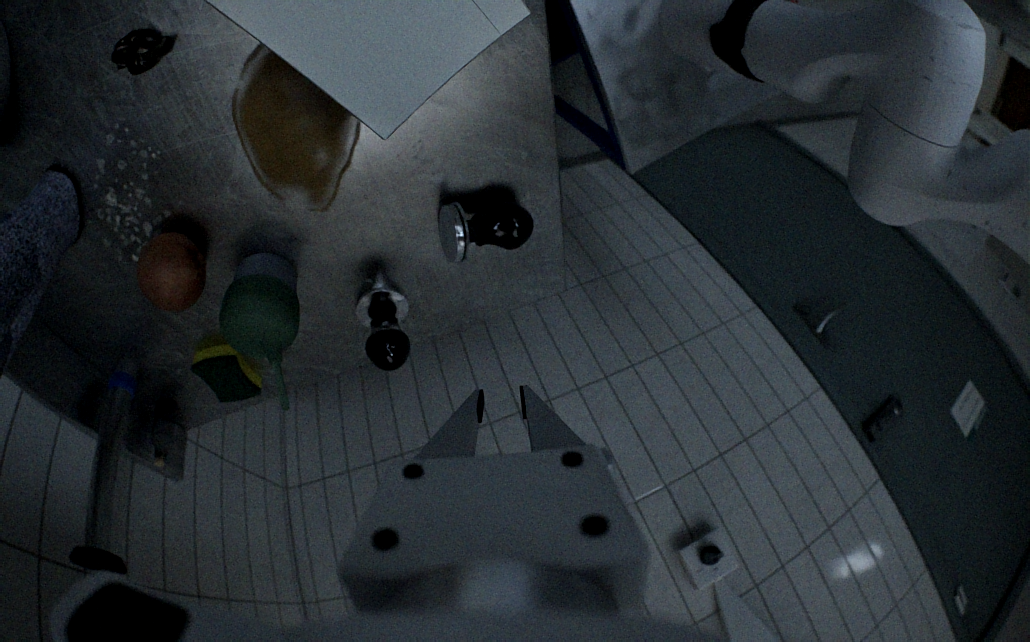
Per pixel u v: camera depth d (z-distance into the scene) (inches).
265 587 19.20
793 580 19.08
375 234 14.48
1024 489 13.30
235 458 23.22
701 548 21.40
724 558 20.60
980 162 5.74
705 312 34.88
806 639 15.88
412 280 16.98
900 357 27.67
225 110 8.60
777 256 38.28
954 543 15.07
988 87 75.50
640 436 28.53
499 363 34.41
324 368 19.05
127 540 10.41
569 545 2.70
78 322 10.01
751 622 17.40
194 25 6.21
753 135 56.55
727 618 18.16
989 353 24.11
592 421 29.90
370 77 7.59
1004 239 5.55
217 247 11.76
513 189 15.31
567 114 27.85
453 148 13.01
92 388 11.35
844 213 41.89
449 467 4.13
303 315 15.95
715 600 19.77
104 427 10.07
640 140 21.25
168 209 9.72
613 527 2.85
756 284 35.56
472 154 13.47
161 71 6.57
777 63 11.15
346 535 25.76
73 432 9.61
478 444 29.86
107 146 6.92
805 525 21.37
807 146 53.77
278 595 19.98
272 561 21.60
